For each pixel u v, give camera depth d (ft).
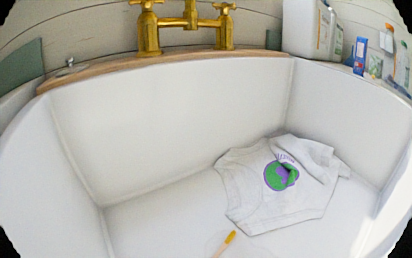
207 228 0.806
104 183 0.842
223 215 0.878
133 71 0.712
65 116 0.601
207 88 0.976
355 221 0.659
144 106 0.813
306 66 1.244
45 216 0.267
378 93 0.737
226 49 1.165
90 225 0.581
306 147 1.283
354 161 1.016
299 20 1.327
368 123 0.865
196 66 0.878
